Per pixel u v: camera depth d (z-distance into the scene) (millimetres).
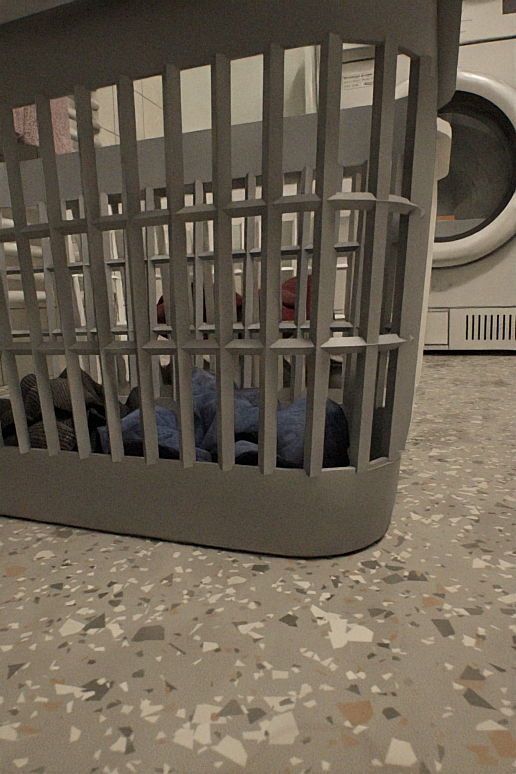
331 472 265
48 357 1118
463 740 158
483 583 249
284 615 231
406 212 247
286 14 214
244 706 177
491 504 346
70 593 253
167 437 357
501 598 236
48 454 319
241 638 215
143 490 302
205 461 307
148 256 483
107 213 498
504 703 172
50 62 254
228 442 274
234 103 1490
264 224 239
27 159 1037
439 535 304
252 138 445
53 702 180
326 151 222
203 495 289
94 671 196
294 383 446
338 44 212
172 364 485
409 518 330
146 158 480
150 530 308
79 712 175
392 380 272
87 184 262
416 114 236
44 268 524
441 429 553
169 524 302
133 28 236
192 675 193
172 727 168
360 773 148
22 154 1024
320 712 173
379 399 418
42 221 522
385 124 224
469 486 382
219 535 292
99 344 283
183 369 271
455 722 165
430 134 261
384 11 211
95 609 239
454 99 1137
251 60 1453
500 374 932
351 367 429
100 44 243
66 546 305
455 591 244
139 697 182
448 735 160
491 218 1148
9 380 311
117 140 1333
